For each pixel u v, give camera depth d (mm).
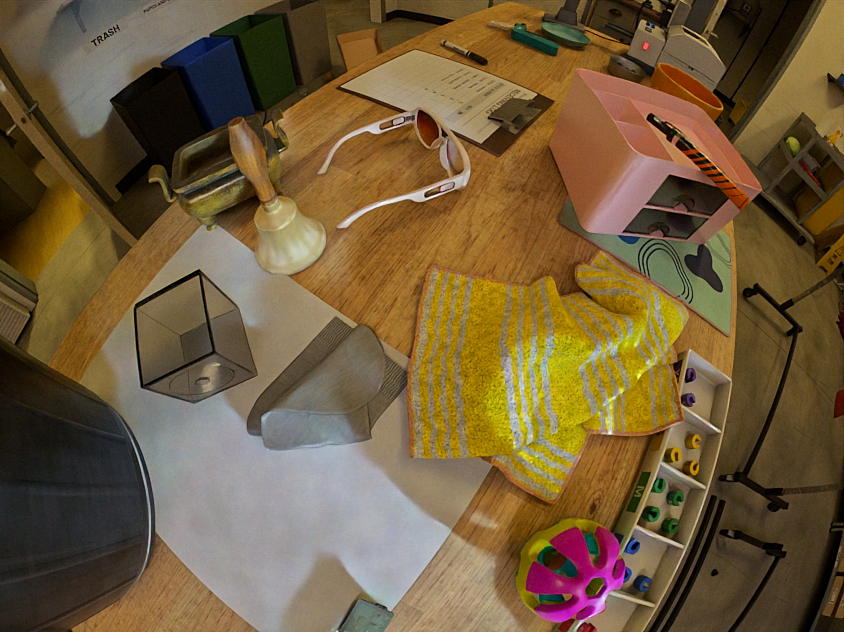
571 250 339
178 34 1294
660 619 650
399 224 347
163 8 1084
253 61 1568
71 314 1206
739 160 270
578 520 184
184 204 288
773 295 1367
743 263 1466
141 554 160
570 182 365
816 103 984
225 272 316
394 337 291
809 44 726
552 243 342
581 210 344
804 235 1498
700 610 637
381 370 272
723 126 2350
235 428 247
